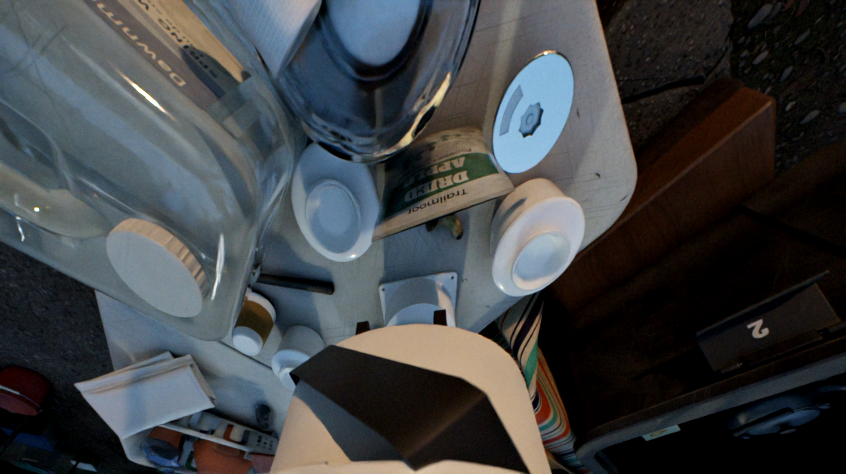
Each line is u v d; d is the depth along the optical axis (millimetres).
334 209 284
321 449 52
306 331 496
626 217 468
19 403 1761
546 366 677
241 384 659
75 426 2314
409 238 372
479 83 258
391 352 59
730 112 388
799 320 322
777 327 333
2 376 1614
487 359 60
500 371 60
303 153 251
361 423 51
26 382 1670
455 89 262
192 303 206
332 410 56
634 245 501
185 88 151
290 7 135
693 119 609
